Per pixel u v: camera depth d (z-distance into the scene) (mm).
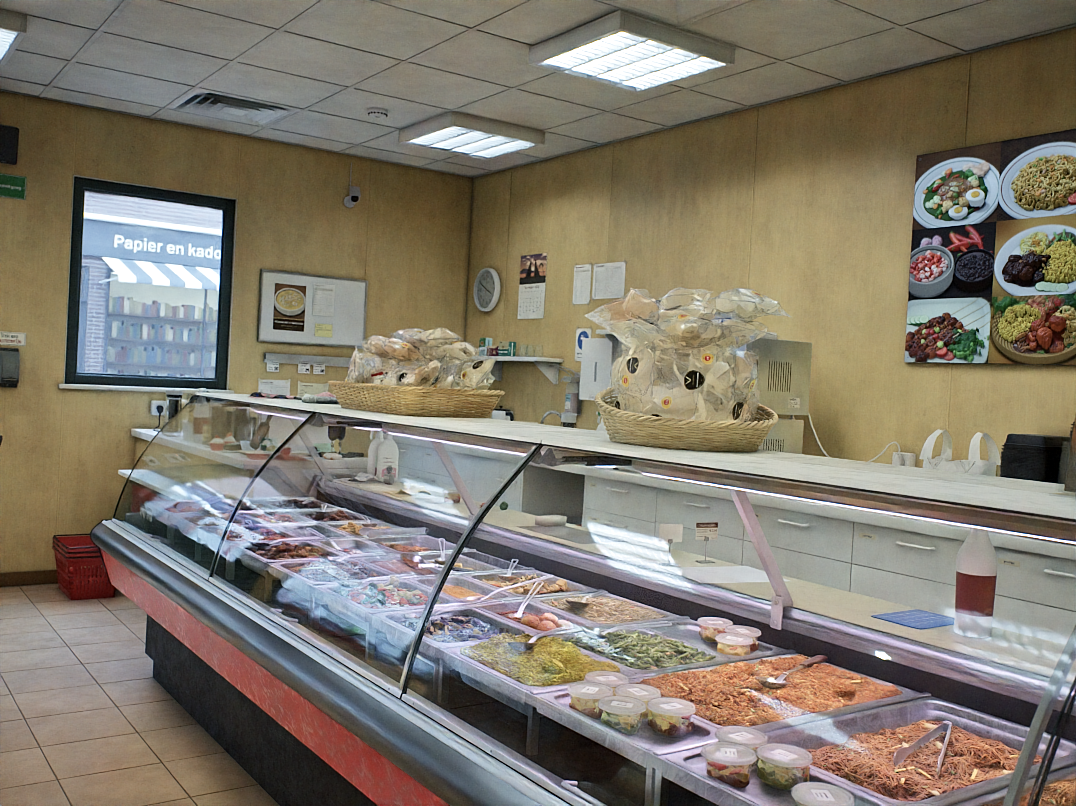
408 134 5977
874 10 3811
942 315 4243
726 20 3996
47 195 5815
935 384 4285
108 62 5017
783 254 4989
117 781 3205
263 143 6515
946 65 4296
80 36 4633
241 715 3302
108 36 4612
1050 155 3892
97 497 6040
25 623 5016
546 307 6604
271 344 6603
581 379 6066
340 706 2155
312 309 6736
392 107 5581
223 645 2899
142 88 5465
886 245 4507
